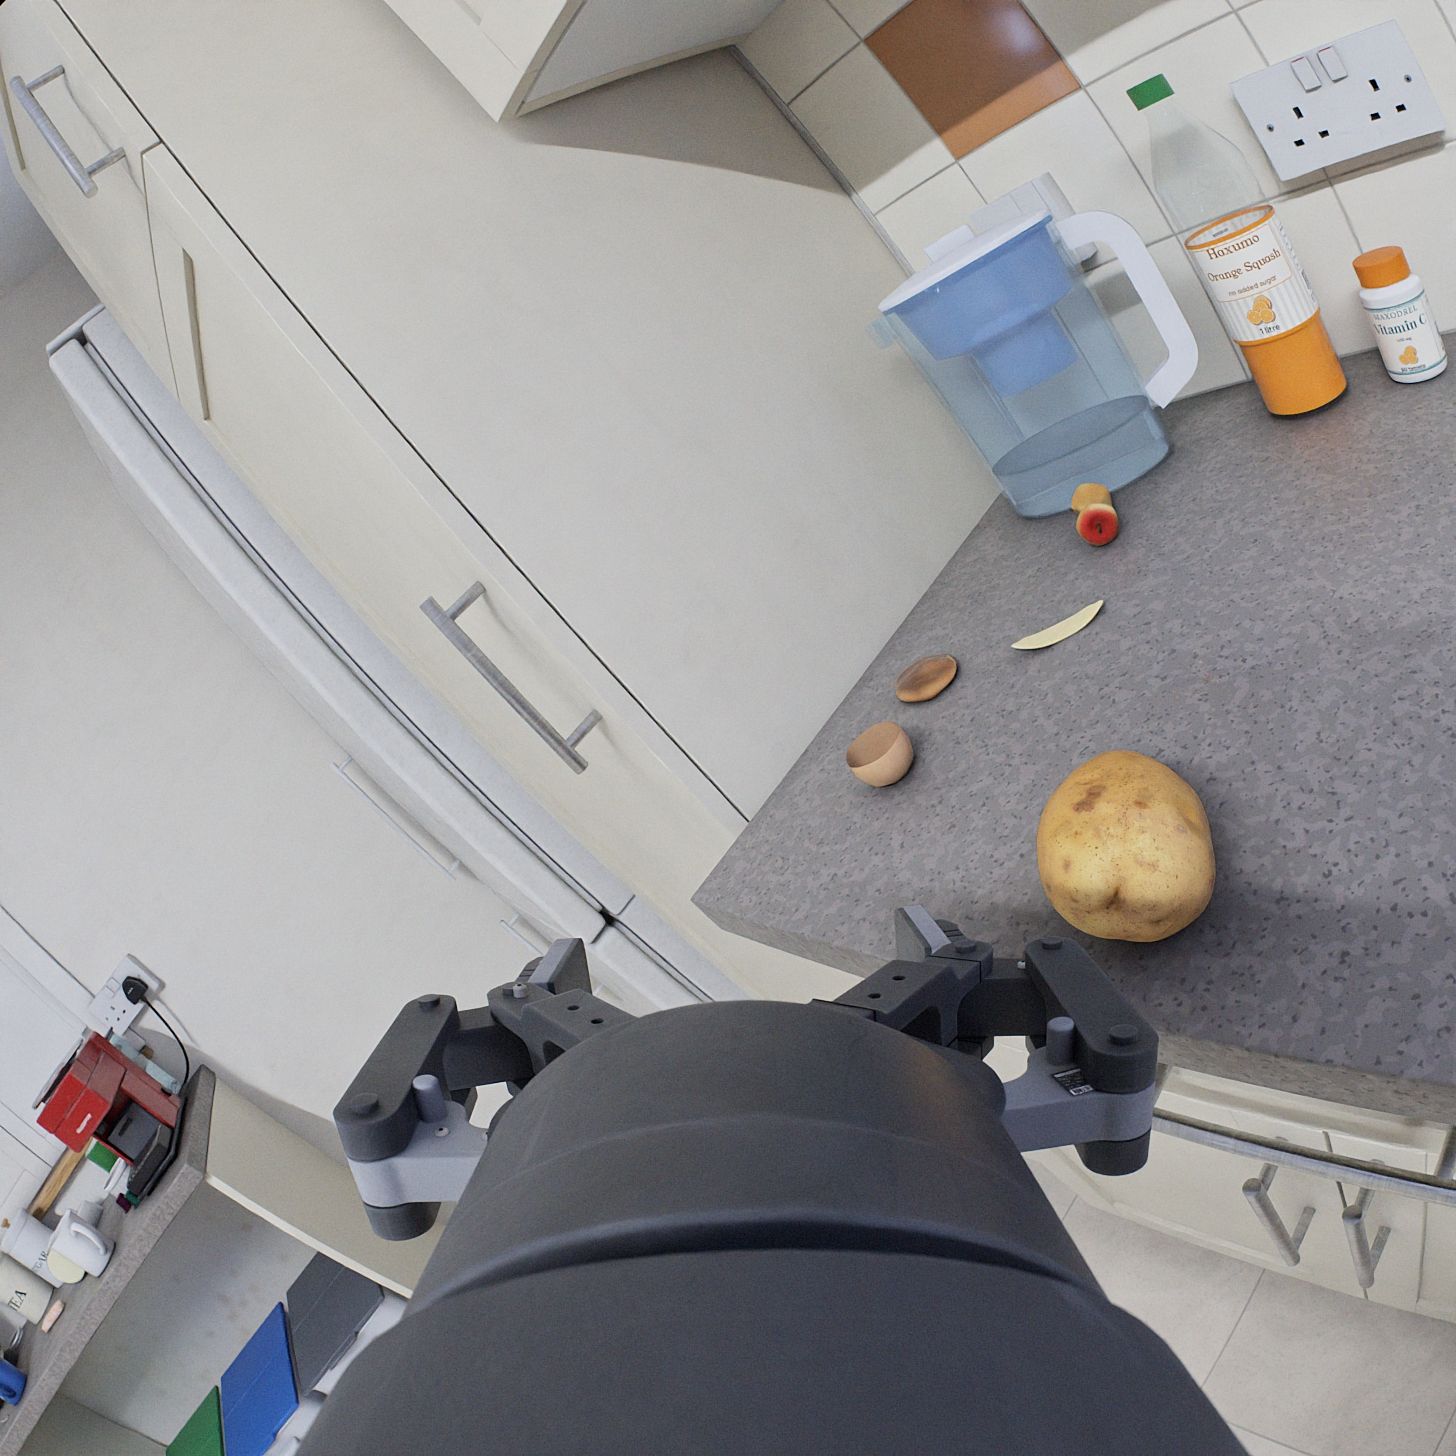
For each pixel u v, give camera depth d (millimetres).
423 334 476
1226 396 620
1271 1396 631
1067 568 579
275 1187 1041
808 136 670
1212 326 599
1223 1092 370
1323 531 409
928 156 627
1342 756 299
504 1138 76
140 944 1183
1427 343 413
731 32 565
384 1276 1046
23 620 1051
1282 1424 593
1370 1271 350
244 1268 1214
